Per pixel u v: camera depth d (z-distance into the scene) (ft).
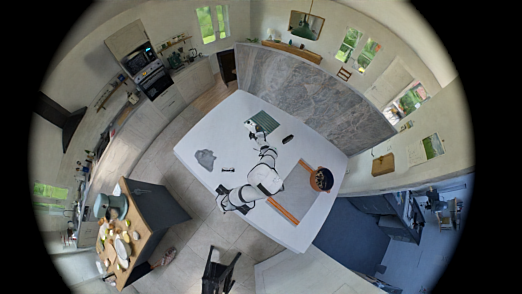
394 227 2.635
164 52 4.031
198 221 4.873
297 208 3.058
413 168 1.122
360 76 5.295
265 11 4.752
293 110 3.979
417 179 0.891
